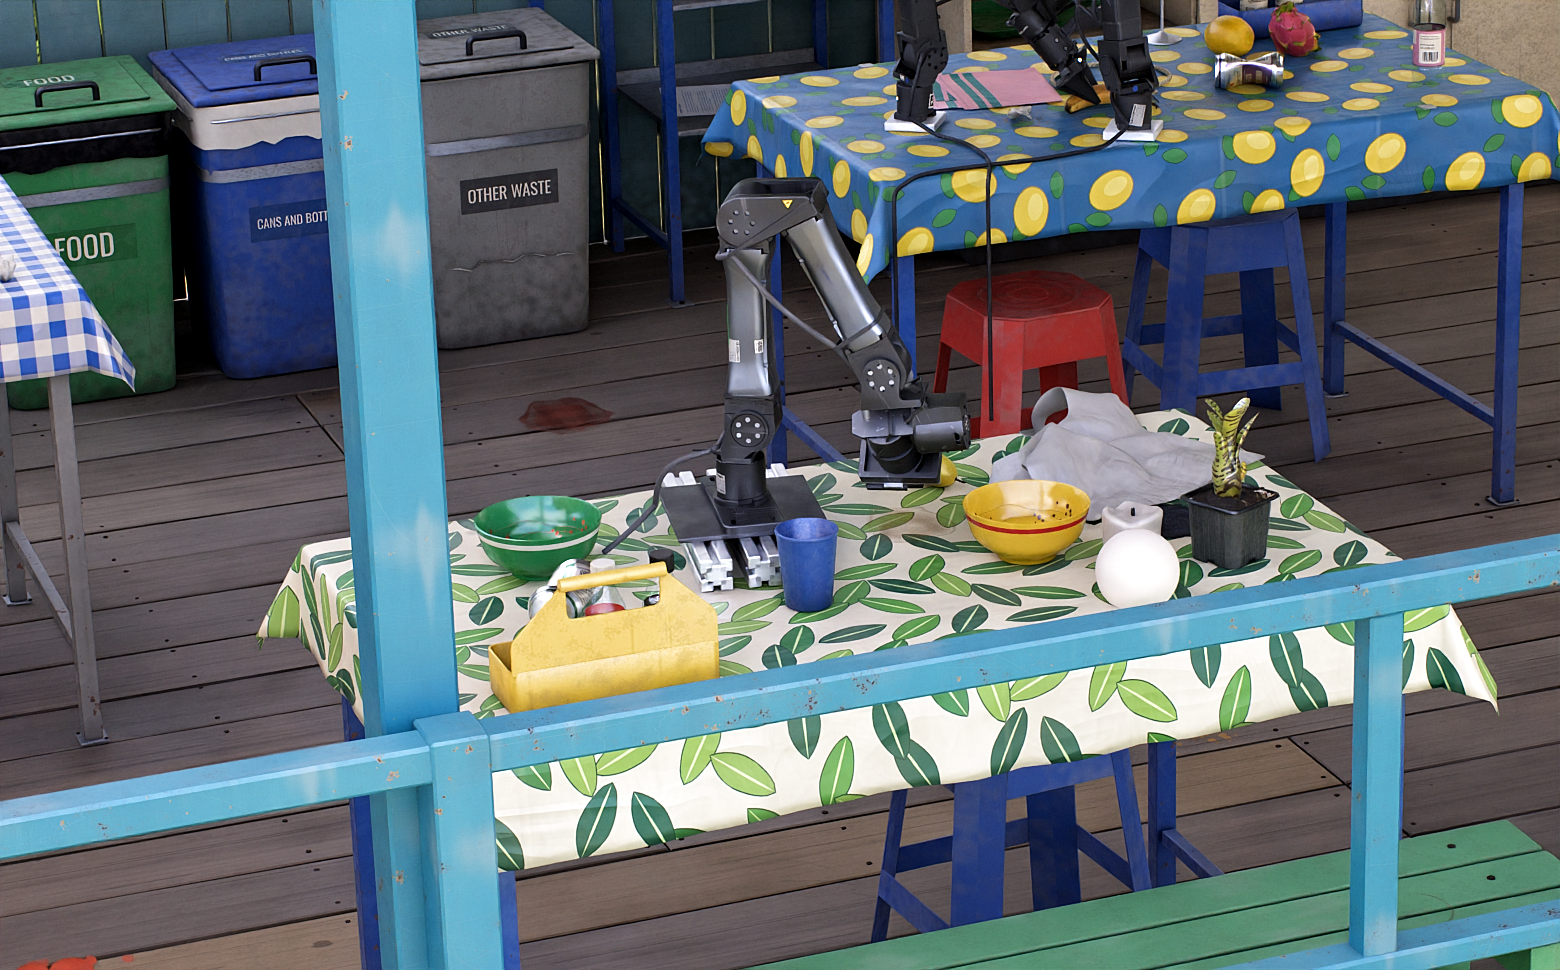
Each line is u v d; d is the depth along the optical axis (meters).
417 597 4.016
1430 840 4.962
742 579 5.018
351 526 4.044
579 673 4.646
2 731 6.537
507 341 8.292
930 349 8.171
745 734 4.658
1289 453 7.542
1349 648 4.903
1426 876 4.871
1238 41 7.244
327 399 8.003
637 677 4.673
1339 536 5.087
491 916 4.075
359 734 5.234
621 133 8.849
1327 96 7.026
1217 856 5.966
